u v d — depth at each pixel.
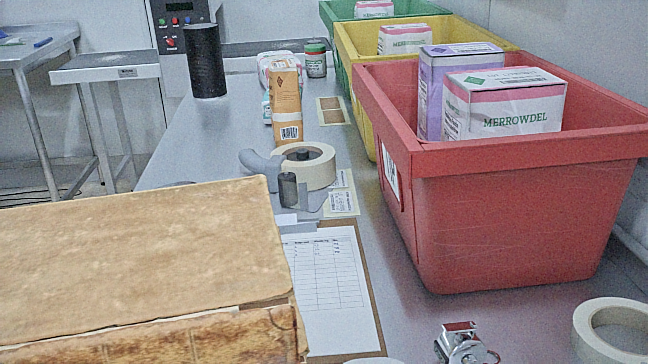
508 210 0.635
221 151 1.192
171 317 0.290
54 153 3.236
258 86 1.661
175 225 0.371
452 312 0.666
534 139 0.573
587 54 0.810
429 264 0.674
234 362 0.299
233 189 0.416
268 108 1.307
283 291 0.298
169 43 2.323
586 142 0.580
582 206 0.643
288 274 0.312
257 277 0.311
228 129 1.321
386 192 0.896
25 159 3.239
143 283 0.312
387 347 0.618
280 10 2.986
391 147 0.652
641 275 0.679
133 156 3.095
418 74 0.886
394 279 0.734
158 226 0.371
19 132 3.168
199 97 1.552
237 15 2.981
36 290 0.311
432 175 0.578
